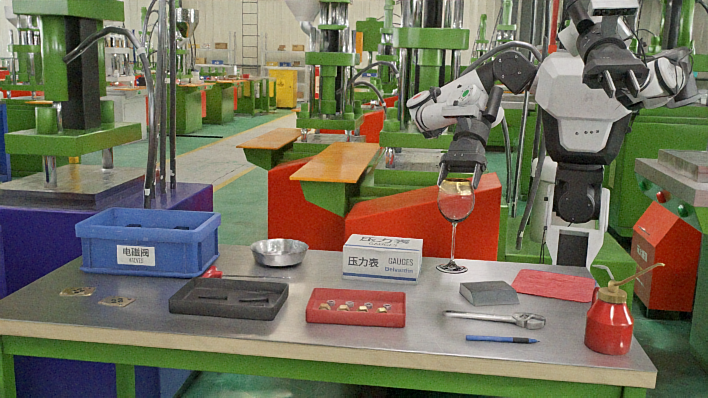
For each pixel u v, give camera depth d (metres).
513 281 1.618
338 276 1.633
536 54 2.609
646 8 17.702
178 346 1.288
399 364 1.238
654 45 4.750
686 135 4.696
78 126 2.483
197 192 2.662
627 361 1.213
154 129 2.285
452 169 1.735
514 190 3.224
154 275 1.587
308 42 18.981
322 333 1.297
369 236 1.699
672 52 1.793
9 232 2.335
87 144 2.364
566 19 6.577
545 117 1.924
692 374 2.992
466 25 18.355
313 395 2.714
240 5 19.022
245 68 18.990
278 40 19.075
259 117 14.265
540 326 1.346
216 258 1.714
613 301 1.233
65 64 2.363
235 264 1.703
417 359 1.232
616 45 1.368
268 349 1.266
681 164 2.531
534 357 1.219
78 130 2.456
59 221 2.303
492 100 1.738
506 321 1.370
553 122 1.900
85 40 2.323
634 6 1.319
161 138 2.563
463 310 1.436
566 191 1.984
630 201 4.830
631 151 4.763
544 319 1.361
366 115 5.232
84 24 2.435
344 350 1.247
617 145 1.884
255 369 1.297
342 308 1.367
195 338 1.281
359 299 1.459
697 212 2.264
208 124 12.625
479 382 1.245
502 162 8.988
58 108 2.384
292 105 16.416
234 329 1.304
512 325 1.363
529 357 1.218
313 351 1.255
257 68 18.953
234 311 1.352
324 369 1.279
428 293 1.533
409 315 1.400
